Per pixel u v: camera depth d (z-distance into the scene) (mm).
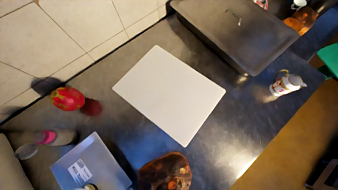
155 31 609
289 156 1418
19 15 321
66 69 506
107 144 459
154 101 496
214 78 537
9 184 370
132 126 478
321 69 973
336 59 854
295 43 764
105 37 517
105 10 444
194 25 534
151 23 622
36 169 434
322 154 1425
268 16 553
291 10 836
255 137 468
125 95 503
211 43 548
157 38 597
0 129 472
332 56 861
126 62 558
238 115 492
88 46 497
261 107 501
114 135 468
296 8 803
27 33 355
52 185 420
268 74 544
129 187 420
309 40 770
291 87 441
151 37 598
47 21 364
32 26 351
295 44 761
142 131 472
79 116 488
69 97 411
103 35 505
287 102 508
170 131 463
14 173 400
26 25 342
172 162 359
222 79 536
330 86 1668
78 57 503
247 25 538
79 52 491
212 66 554
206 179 427
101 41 518
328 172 1233
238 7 567
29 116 487
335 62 847
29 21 340
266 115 492
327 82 1685
